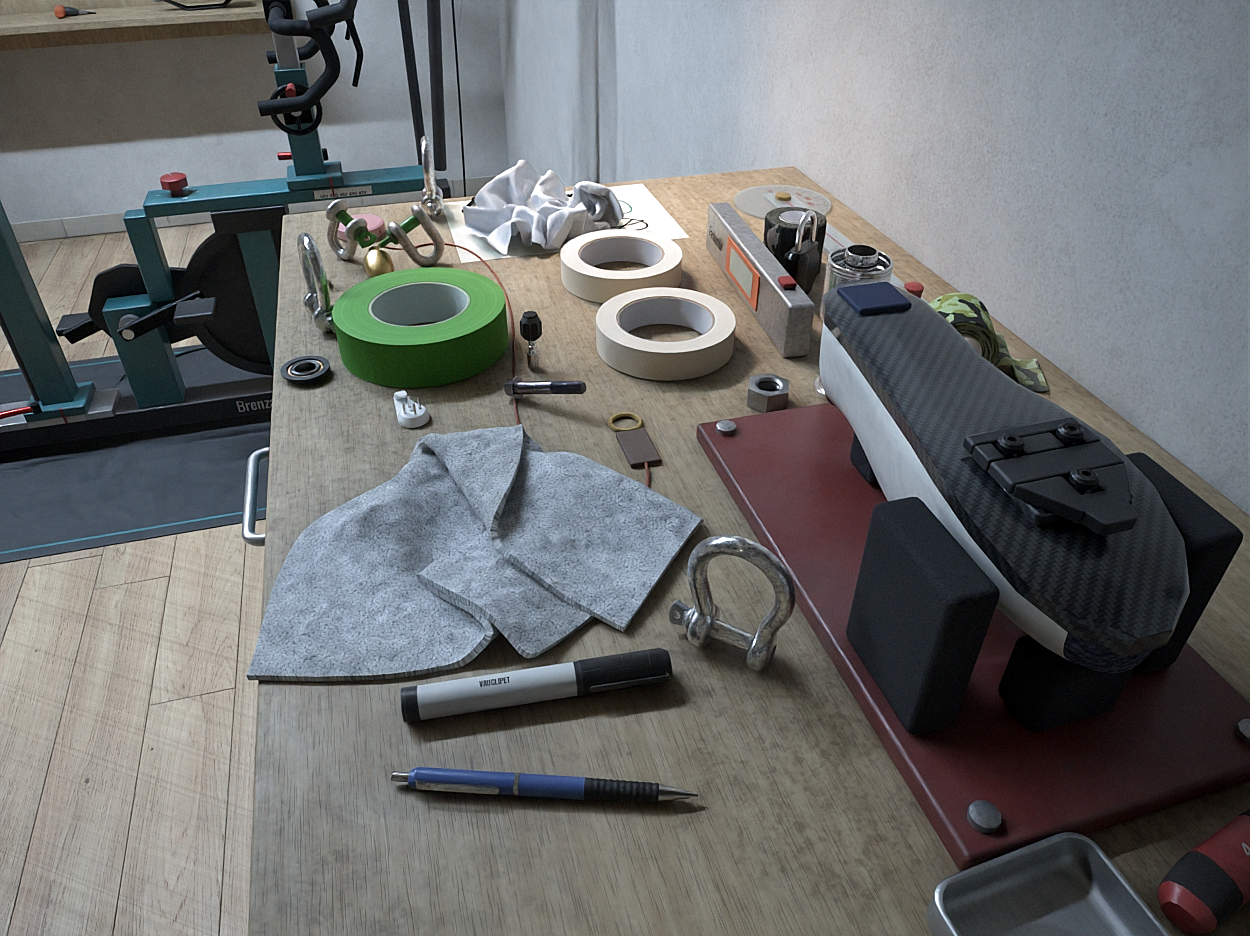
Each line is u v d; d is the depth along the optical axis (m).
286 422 0.652
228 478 1.991
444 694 0.435
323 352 0.734
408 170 1.972
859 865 0.383
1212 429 0.598
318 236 0.928
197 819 1.327
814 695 0.456
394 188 1.930
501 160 3.378
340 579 0.516
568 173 2.409
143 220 1.840
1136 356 0.651
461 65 3.141
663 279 0.806
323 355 0.730
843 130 0.998
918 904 0.369
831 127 1.023
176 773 1.390
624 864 0.383
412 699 0.433
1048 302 0.731
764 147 1.203
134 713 1.481
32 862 1.267
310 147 1.847
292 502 0.578
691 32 1.386
